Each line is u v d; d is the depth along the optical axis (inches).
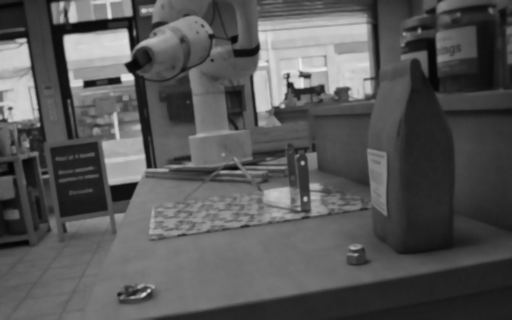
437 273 15.33
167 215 28.96
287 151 33.20
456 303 17.66
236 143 45.45
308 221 23.82
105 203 164.96
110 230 170.52
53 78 216.34
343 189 31.45
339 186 32.75
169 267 18.90
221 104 44.98
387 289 15.18
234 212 27.57
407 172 16.53
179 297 15.55
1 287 117.71
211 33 32.43
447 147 16.43
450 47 22.24
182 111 221.98
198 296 15.46
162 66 30.18
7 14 208.93
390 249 17.93
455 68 22.28
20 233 162.72
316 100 187.85
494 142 18.47
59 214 160.92
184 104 221.29
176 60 30.87
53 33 213.29
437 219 16.92
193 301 15.08
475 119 19.46
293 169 33.66
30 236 158.14
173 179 47.45
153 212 30.47
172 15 33.77
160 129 227.76
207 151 44.59
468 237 18.21
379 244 18.71
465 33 21.60
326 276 15.92
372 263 16.64
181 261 19.52
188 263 19.14
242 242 21.35
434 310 17.57
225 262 18.72
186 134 229.96
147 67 30.15
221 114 45.06
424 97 16.13
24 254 149.35
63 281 117.26
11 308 102.02
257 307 14.65
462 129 20.47
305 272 16.54
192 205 31.35
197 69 43.90
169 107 220.88
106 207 164.97
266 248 19.99
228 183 40.25
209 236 23.10
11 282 121.04
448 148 16.43
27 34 211.54
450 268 15.39
